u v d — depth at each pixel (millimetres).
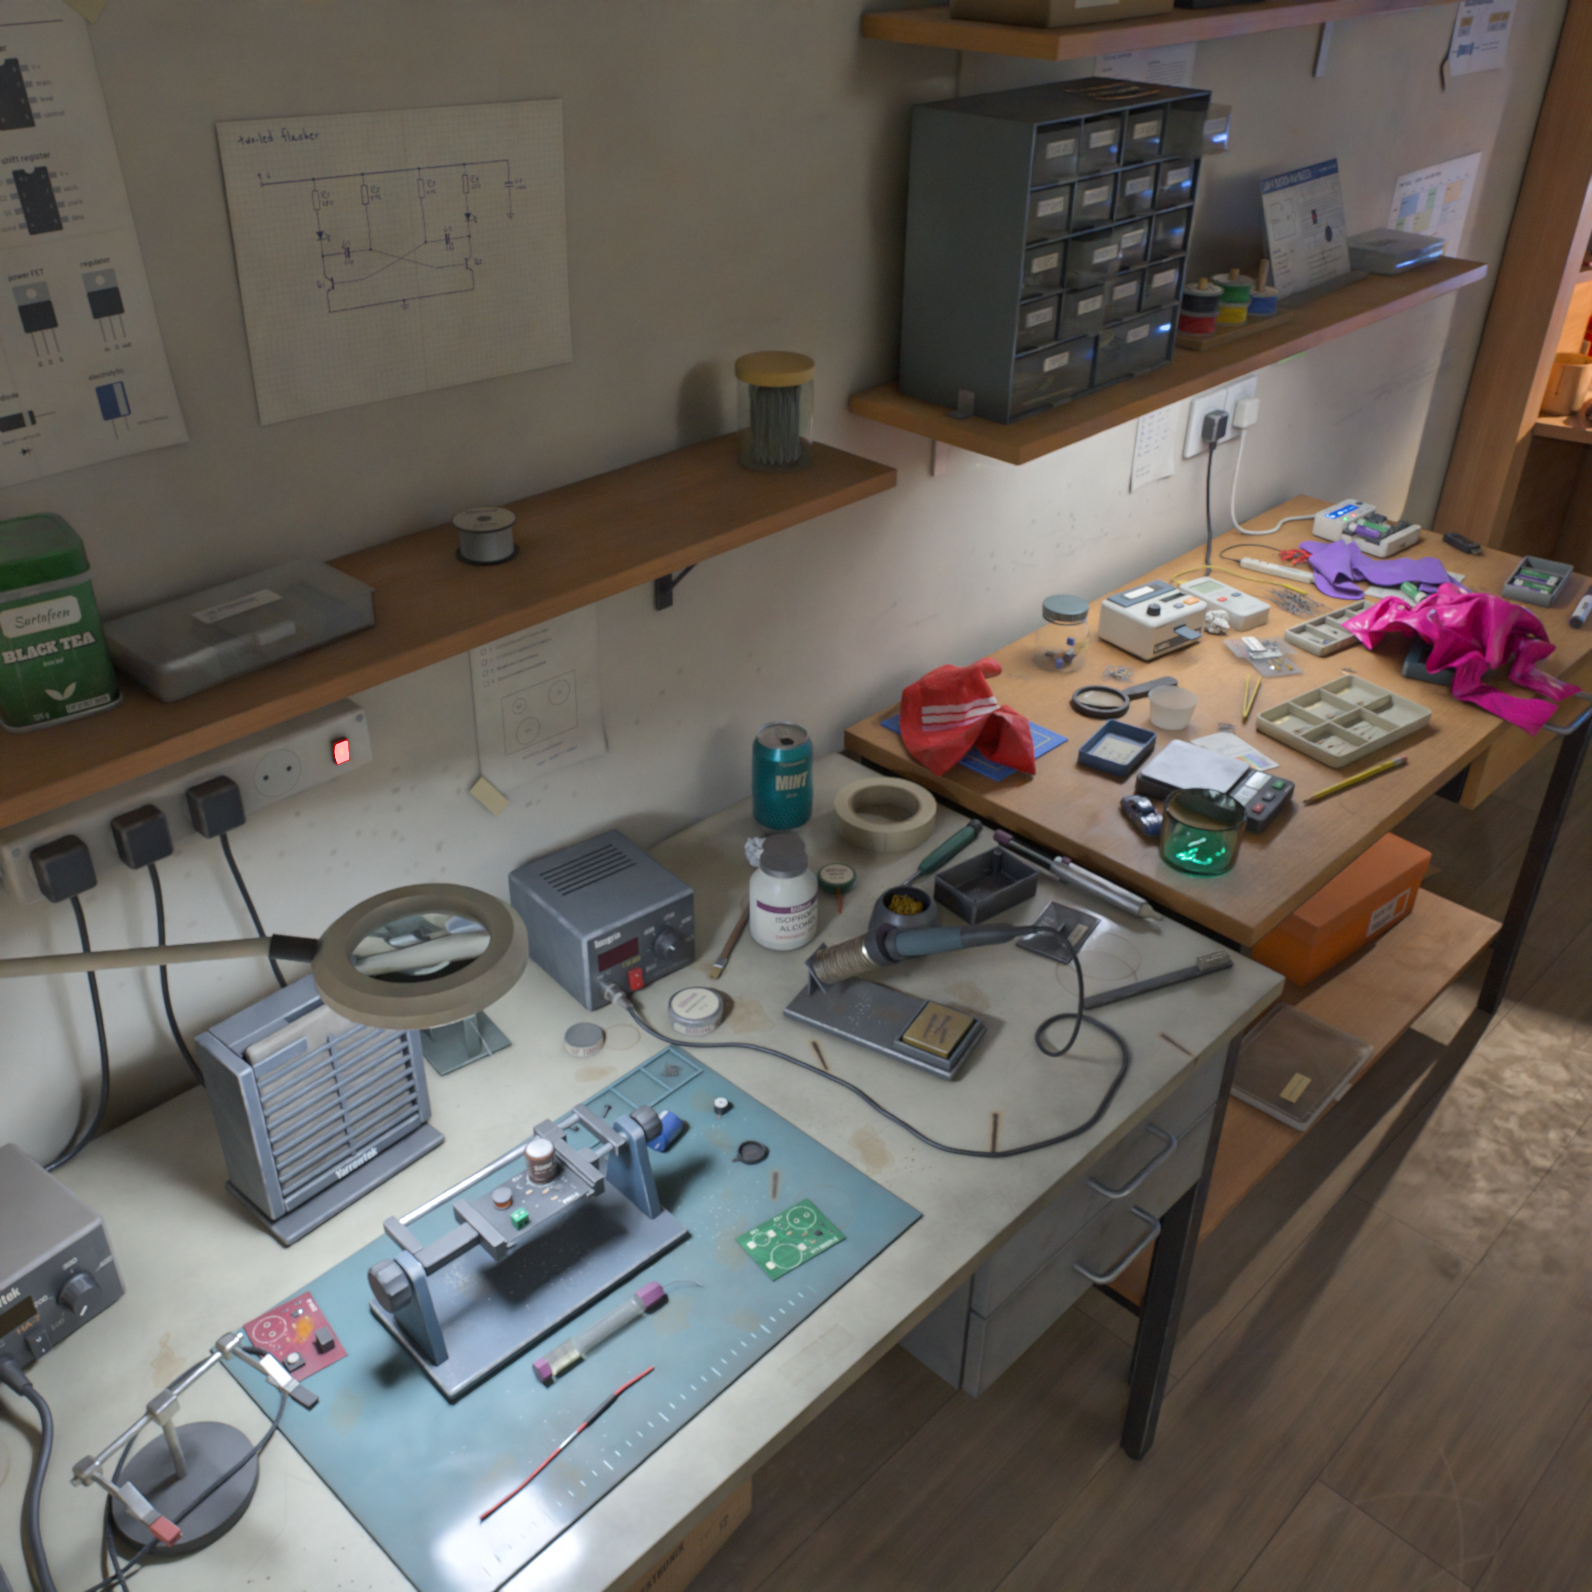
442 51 1146
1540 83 2593
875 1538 1761
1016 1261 1287
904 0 1465
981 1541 1760
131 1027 1279
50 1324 1079
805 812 1650
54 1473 1013
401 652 1103
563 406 1355
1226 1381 1946
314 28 1071
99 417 1065
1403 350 2613
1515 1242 2146
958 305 1528
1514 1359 1982
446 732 1402
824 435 1622
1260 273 1853
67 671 997
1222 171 1986
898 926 1467
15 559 949
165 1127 1279
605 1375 1076
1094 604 2122
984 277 1493
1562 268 2697
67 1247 1068
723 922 1527
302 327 1147
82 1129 1283
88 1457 918
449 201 1196
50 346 1024
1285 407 2376
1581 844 2996
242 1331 1104
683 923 1429
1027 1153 1266
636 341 1387
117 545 1111
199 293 1083
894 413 1586
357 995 903
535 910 1413
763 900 1460
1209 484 2241
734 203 1408
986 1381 1345
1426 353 2689
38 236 993
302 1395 959
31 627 971
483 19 1160
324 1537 977
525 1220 1085
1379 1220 2176
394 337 1206
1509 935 2478
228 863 1224
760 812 1647
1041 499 1975
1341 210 2050
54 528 994
